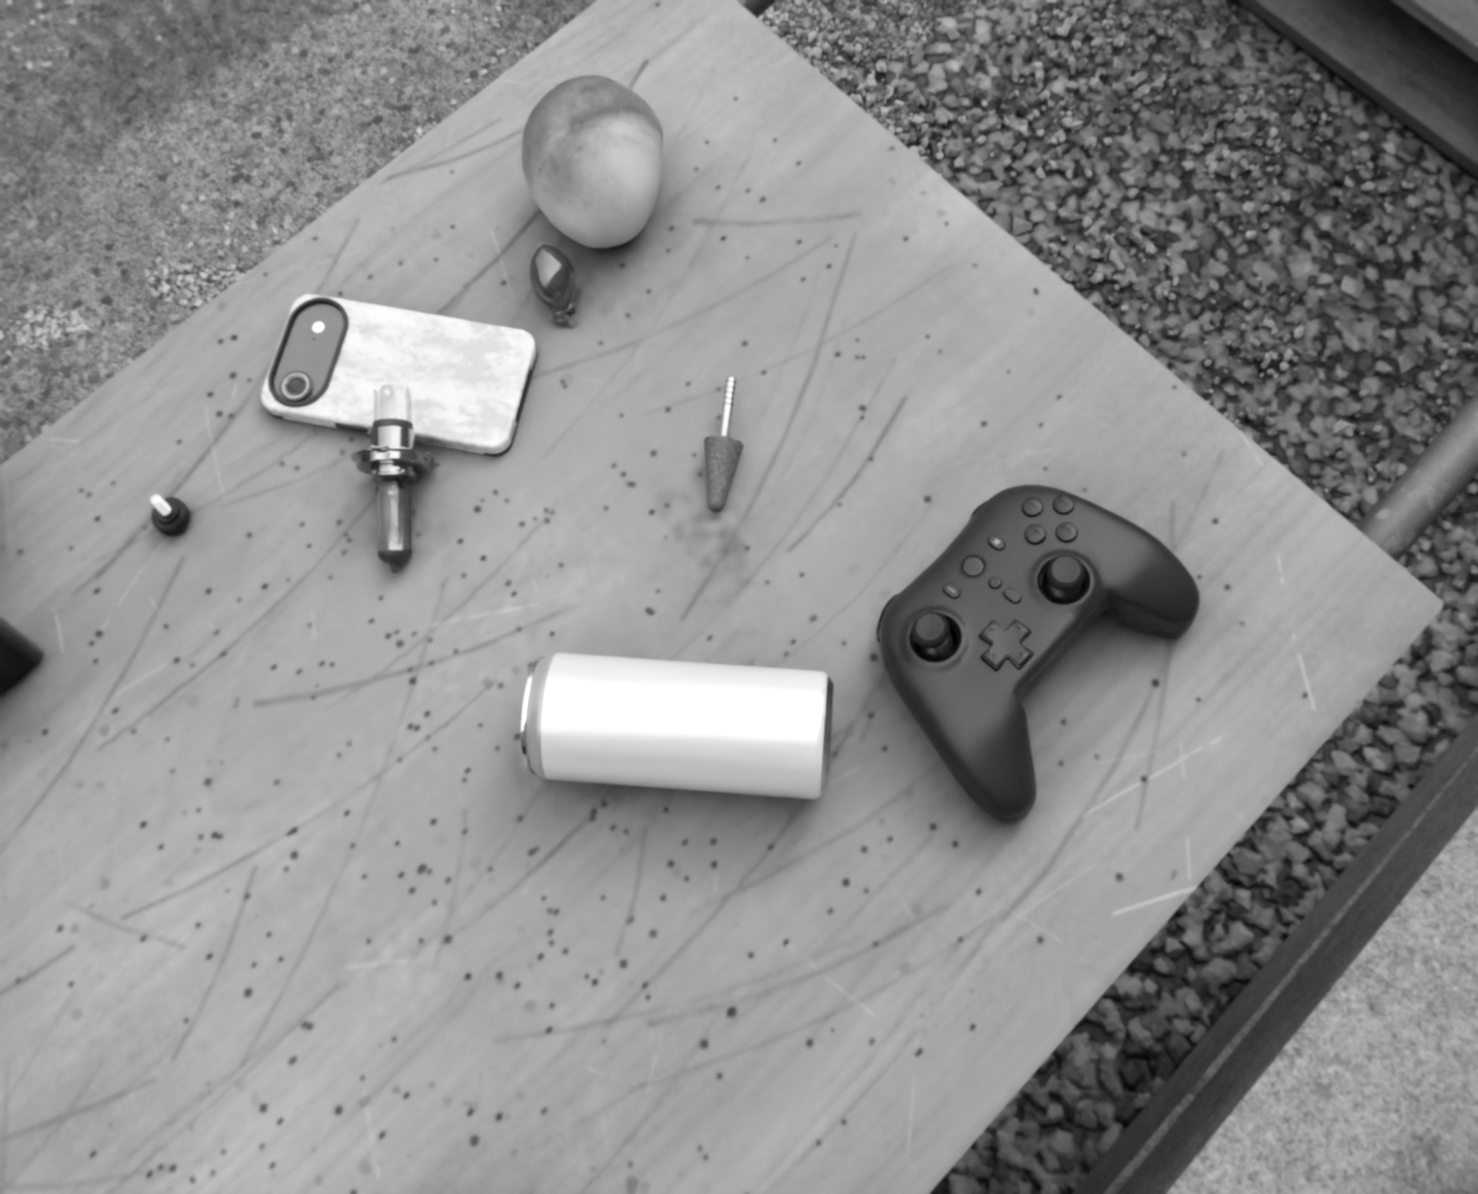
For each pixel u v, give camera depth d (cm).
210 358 79.3
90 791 70.2
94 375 128.6
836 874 67.3
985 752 65.5
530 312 79.7
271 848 68.8
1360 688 69.9
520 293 80.2
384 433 73.1
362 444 76.9
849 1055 64.3
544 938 66.7
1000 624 67.3
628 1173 62.7
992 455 75.4
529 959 66.4
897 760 69.2
